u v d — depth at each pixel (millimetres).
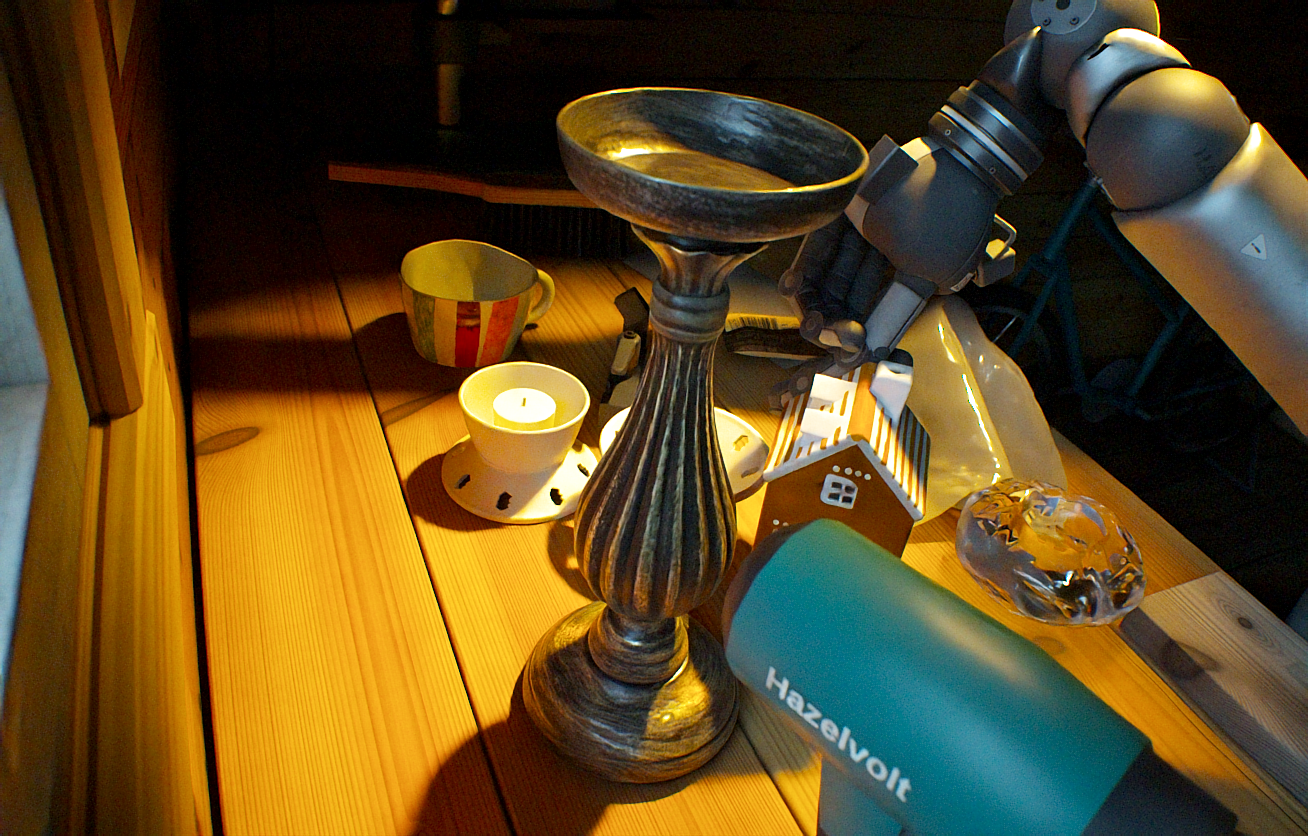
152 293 548
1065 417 2523
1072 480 713
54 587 208
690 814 448
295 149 1117
